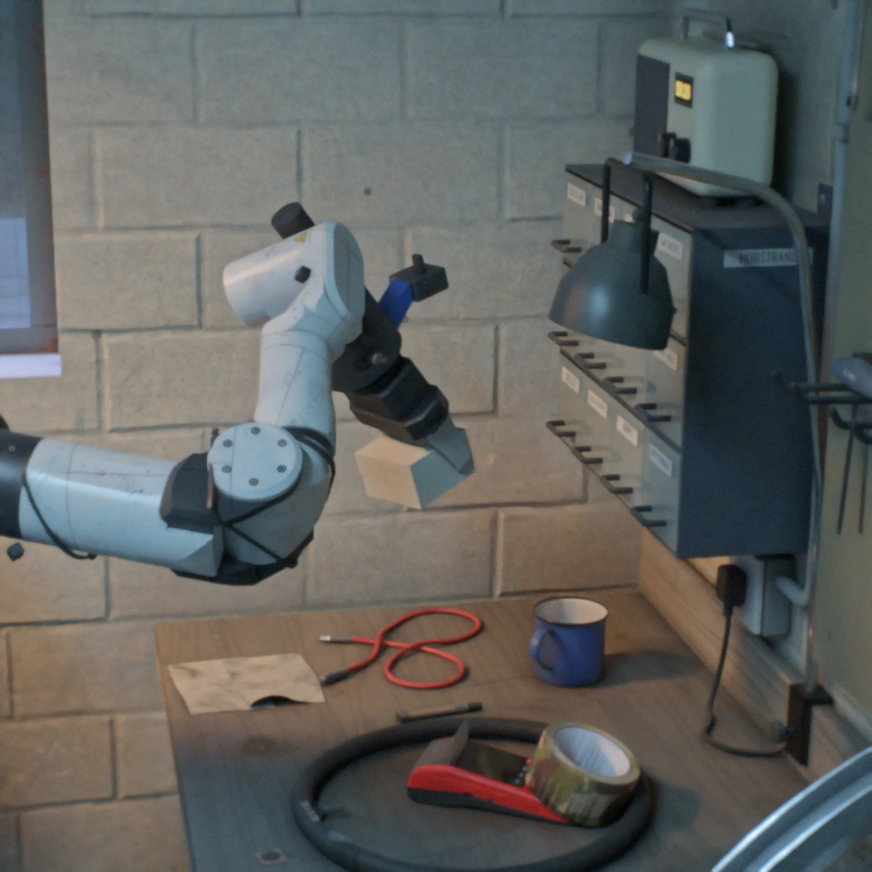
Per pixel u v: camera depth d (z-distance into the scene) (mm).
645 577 2423
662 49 2009
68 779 2439
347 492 2410
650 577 2403
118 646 2403
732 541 1893
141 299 2289
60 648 2388
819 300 1841
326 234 1714
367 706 2093
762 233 1810
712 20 1940
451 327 2379
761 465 1877
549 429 2250
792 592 1944
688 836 1810
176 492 1543
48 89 2200
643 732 2036
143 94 2224
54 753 2425
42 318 2398
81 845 2467
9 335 2395
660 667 2209
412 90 2287
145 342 2304
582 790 1796
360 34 2256
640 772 1890
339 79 2266
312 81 2260
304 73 2255
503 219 2354
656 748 1997
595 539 2499
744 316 1829
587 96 2334
